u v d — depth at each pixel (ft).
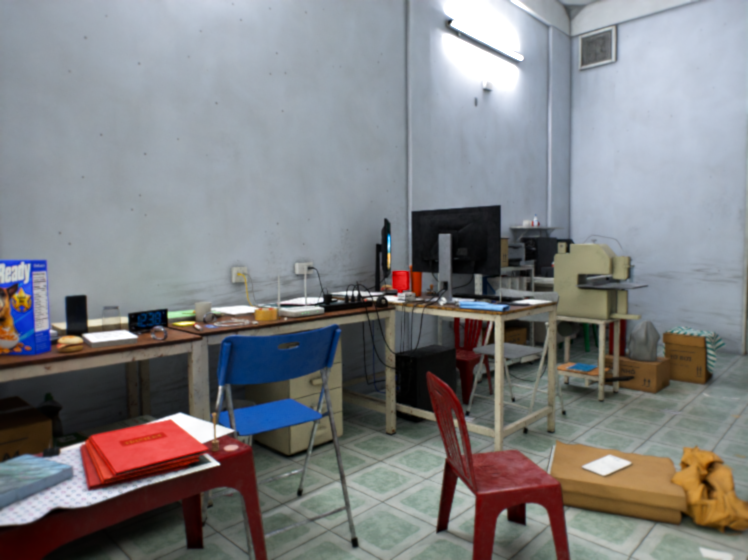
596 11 18.849
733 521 6.277
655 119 17.818
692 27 16.910
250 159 9.971
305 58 10.838
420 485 7.695
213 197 9.441
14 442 5.664
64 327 6.872
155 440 4.806
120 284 8.321
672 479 6.765
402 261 13.271
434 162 14.092
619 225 18.818
